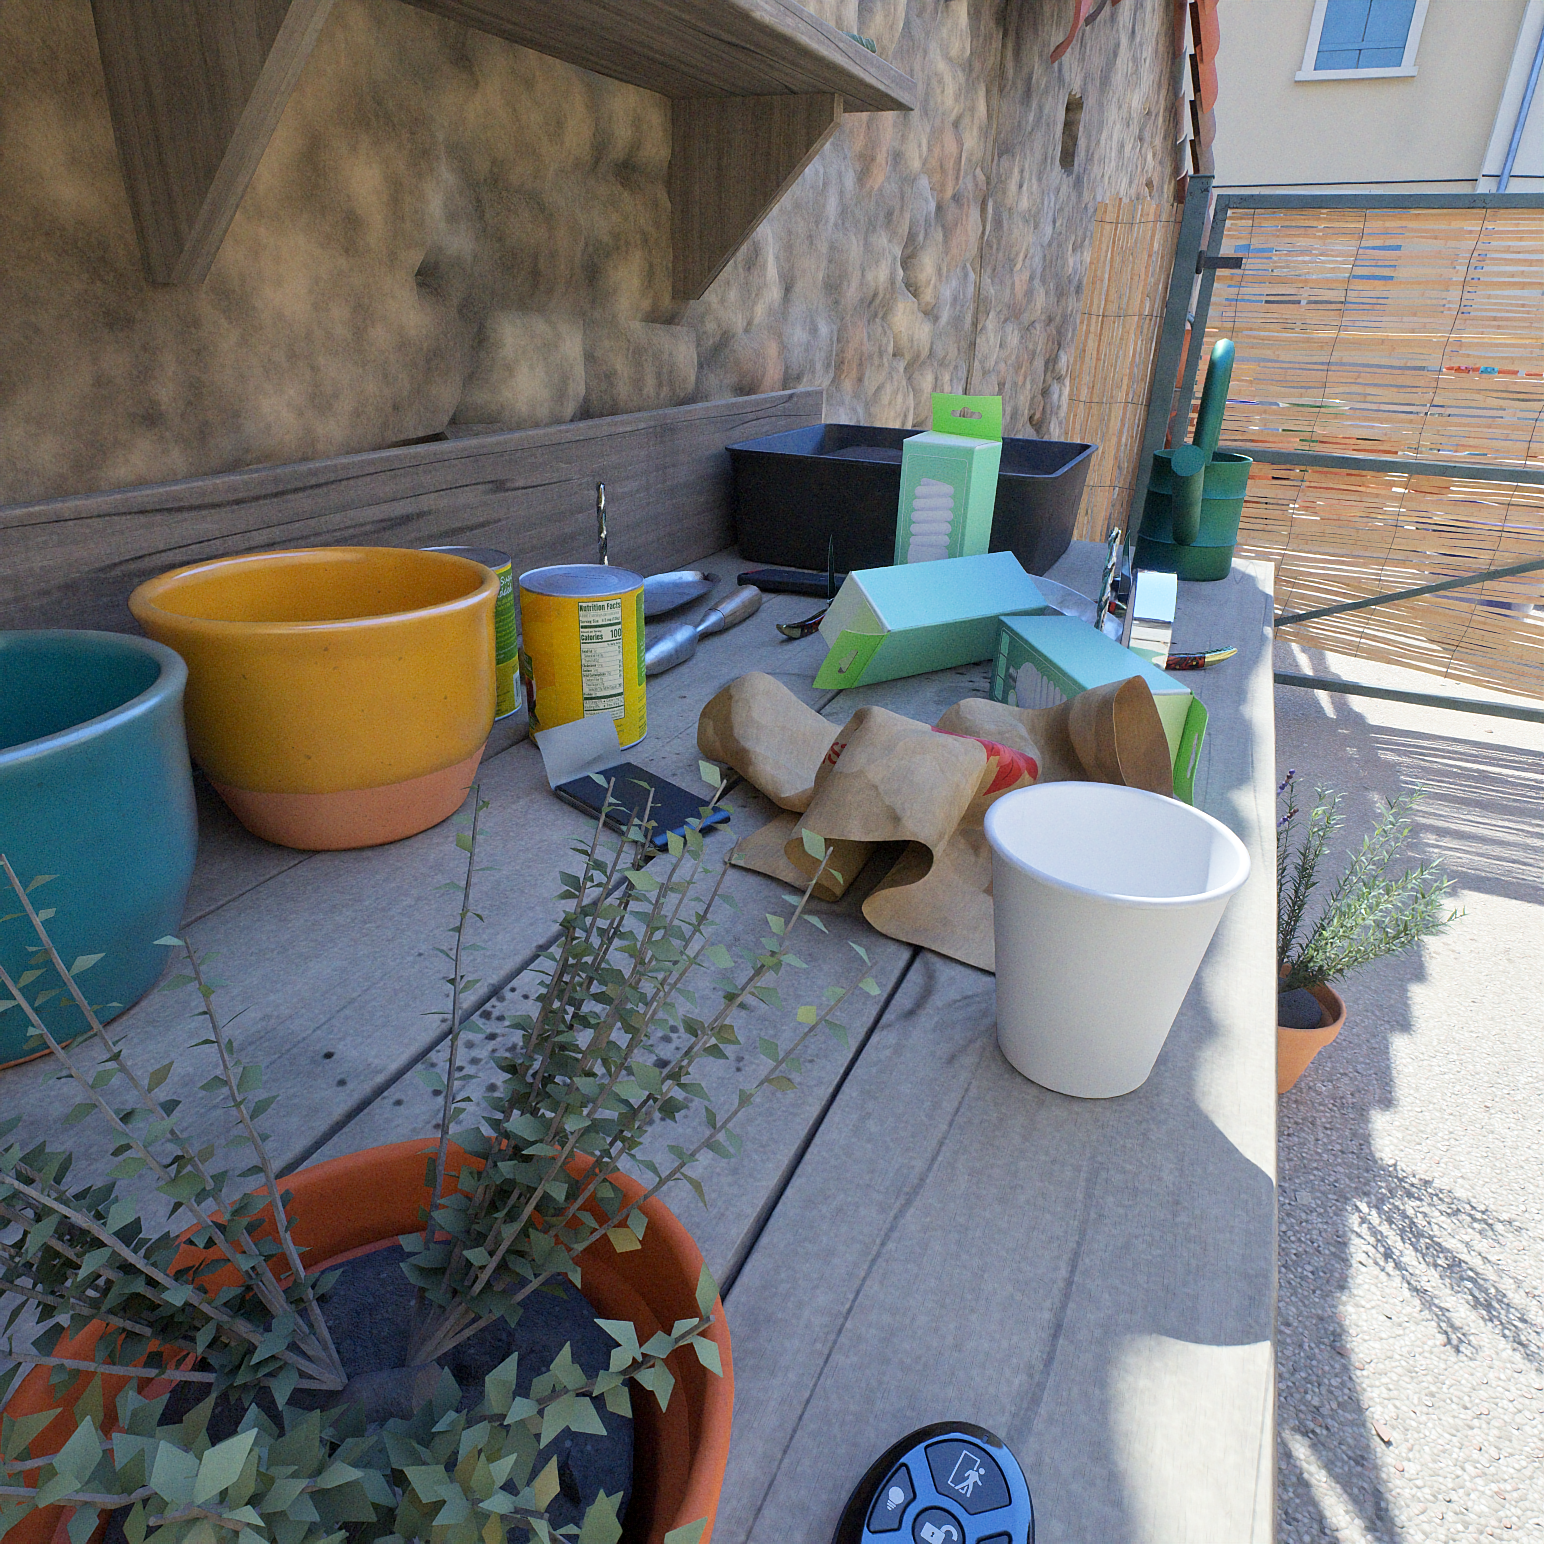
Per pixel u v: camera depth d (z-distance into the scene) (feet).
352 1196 0.702
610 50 2.645
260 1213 0.669
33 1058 1.226
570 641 1.989
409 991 1.376
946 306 6.430
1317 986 5.424
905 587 2.446
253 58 1.608
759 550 3.656
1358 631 10.348
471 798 1.905
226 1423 0.569
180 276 1.854
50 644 1.408
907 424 6.217
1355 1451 3.693
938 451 2.695
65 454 1.813
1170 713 1.931
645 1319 0.670
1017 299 8.222
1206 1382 0.907
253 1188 1.075
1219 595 3.473
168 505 1.810
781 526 3.579
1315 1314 4.200
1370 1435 3.748
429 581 1.919
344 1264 0.673
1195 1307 0.976
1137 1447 0.853
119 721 1.133
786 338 4.483
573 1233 0.581
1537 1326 4.180
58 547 1.653
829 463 3.405
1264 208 9.263
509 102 2.642
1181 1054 1.309
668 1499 0.574
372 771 1.601
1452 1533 3.454
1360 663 12.221
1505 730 10.348
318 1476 0.407
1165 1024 1.189
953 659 2.623
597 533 3.061
